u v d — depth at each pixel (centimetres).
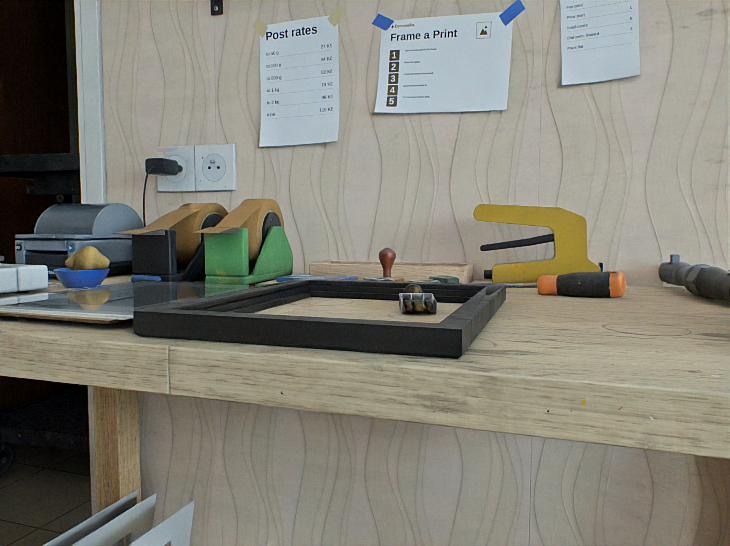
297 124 104.8
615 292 71.5
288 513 111.8
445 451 100.9
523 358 39.6
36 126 288.1
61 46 300.4
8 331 48.9
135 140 116.9
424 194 98.8
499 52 93.1
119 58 116.7
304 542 111.2
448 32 95.4
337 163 103.4
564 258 84.1
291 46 104.5
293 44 104.3
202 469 117.5
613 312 60.9
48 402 223.0
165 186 114.3
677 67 85.4
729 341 45.7
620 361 38.8
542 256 93.4
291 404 40.3
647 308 64.0
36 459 219.8
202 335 44.8
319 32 102.7
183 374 43.0
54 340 46.7
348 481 107.3
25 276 74.7
